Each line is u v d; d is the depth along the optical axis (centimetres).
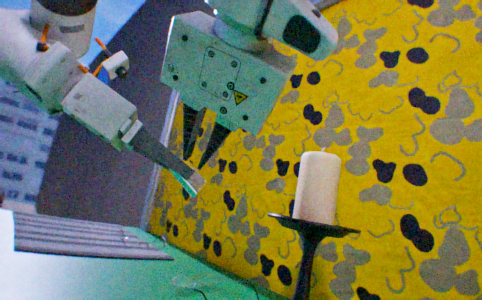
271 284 60.9
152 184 112.9
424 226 41.9
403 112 49.4
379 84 54.4
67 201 304.1
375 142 52.1
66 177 347.3
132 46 263.8
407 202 45.0
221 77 26.4
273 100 25.5
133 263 59.7
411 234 43.1
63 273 43.2
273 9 20.1
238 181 78.4
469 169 38.9
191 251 85.9
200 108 30.9
